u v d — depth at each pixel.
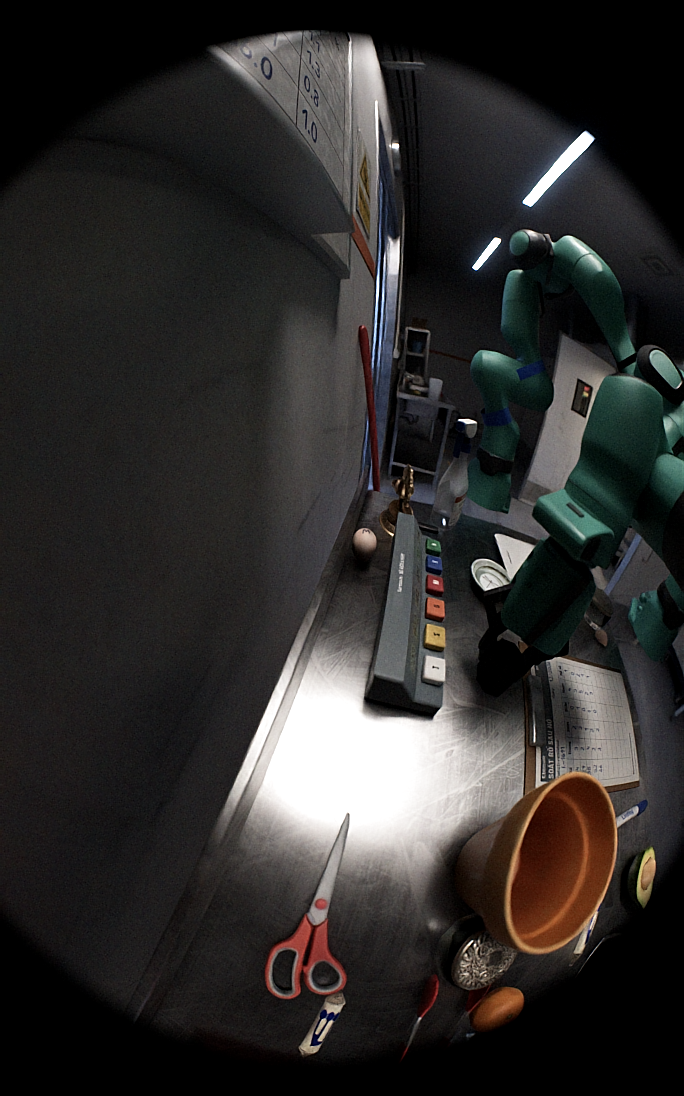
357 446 0.896
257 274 0.163
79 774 0.086
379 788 0.211
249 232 0.128
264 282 0.176
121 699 0.130
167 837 0.169
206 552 0.211
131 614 0.138
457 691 0.287
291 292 0.224
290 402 0.303
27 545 0.066
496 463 0.573
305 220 0.140
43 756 0.063
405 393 2.258
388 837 0.171
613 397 0.101
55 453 0.072
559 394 1.845
